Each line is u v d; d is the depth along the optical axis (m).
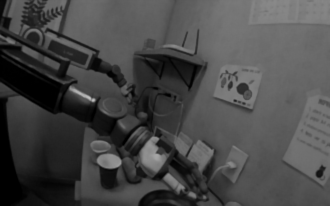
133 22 1.089
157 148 0.280
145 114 1.224
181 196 0.250
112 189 0.473
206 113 0.697
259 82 0.476
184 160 0.309
